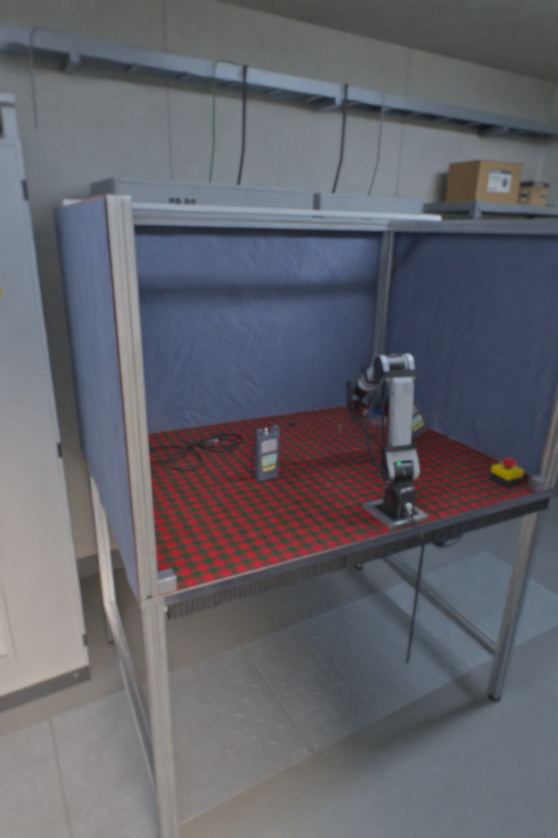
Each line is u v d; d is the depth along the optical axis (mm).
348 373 2368
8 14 1819
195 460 1813
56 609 1836
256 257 2007
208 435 2035
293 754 1763
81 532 2546
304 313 2173
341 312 2251
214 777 1683
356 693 2002
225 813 1582
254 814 1581
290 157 2477
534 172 3287
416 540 1421
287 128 2427
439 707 1953
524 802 1633
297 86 2219
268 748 1781
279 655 2172
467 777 1704
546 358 1646
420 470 1779
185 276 1910
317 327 2225
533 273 1650
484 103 2933
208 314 1993
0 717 1871
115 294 905
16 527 1679
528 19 2225
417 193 2899
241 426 2136
